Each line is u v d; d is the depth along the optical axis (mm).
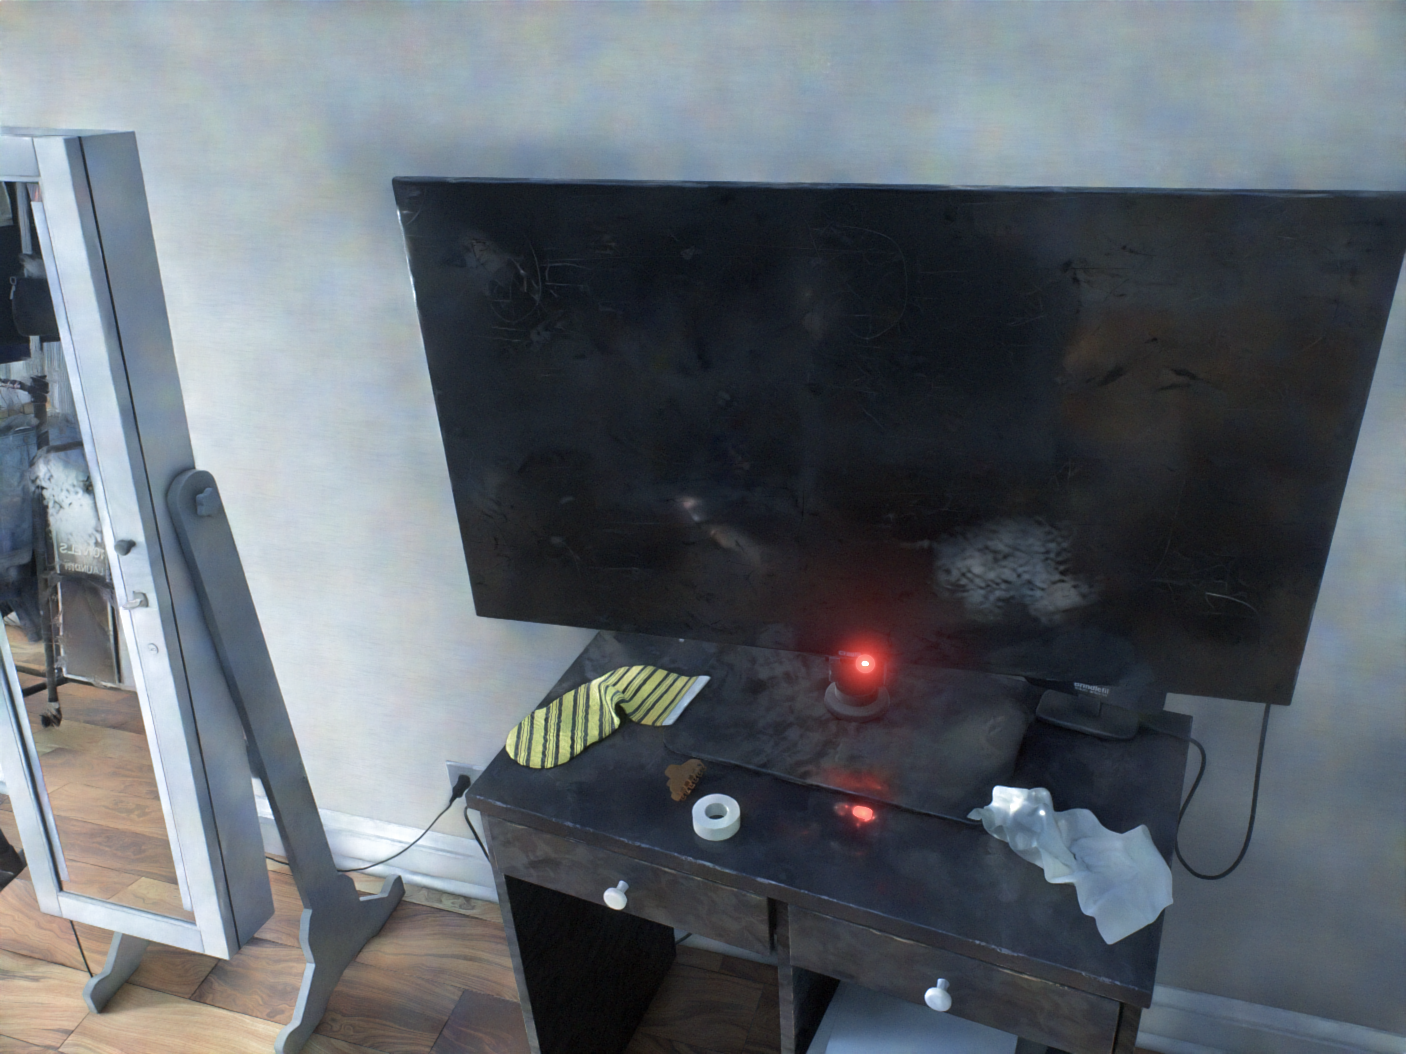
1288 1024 1884
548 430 1371
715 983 2134
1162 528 1245
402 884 2335
